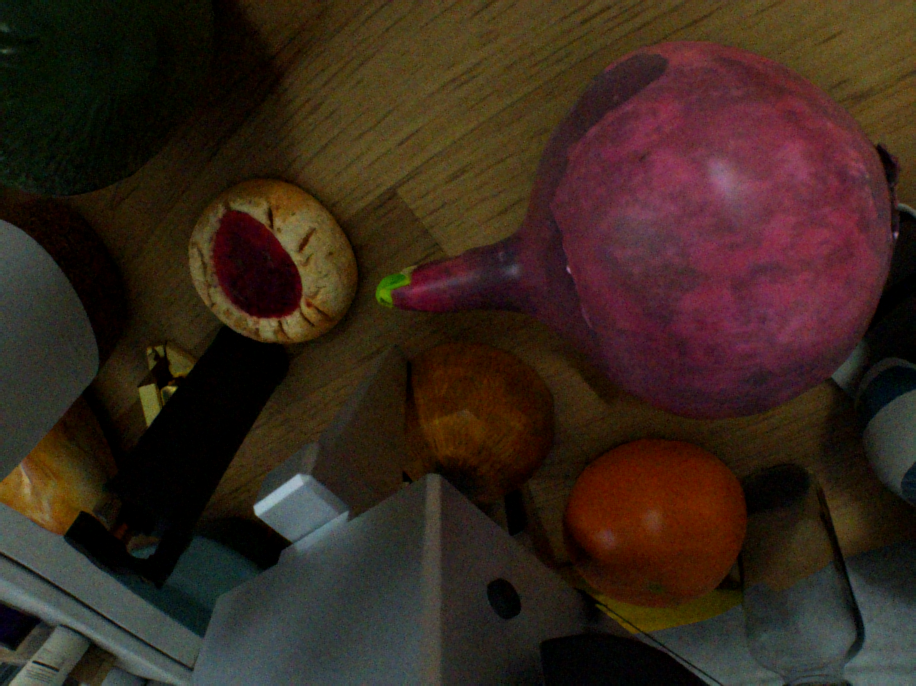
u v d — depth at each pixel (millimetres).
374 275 159
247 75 127
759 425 167
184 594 405
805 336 65
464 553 69
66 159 79
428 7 110
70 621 377
